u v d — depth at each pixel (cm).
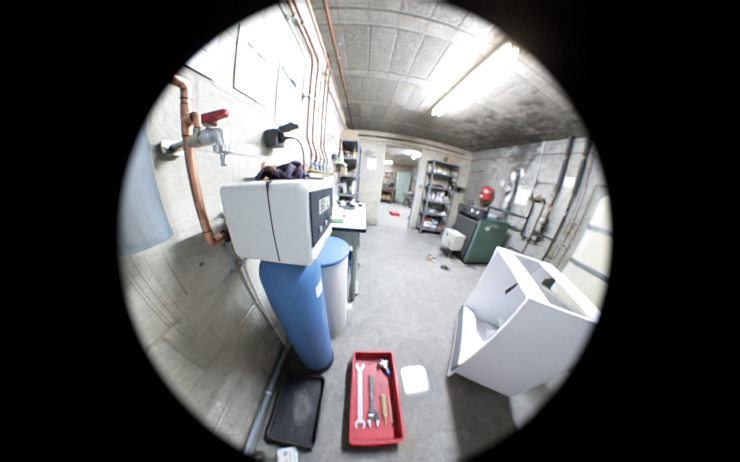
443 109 128.0
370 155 283.5
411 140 268.1
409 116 176.3
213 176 27.5
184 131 13.4
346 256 71.0
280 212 23.4
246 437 23.3
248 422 27.6
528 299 33.0
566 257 94.0
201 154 22.4
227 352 30.2
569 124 60.3
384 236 290.1
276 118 48.0
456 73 73.5
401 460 27.4
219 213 31.6
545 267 53.5
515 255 70.0
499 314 83.1
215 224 30.5
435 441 33.1
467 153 272.3
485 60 50.3
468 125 157.3
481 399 47.0
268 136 44.7
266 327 54.8
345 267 75.0
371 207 334.0
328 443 33.3
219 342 28.2
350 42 59.7
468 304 99.3
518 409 34.8
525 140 131.3
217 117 13.9
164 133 12.6
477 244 185.3
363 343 88.9
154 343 11.4
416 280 162.9
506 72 52.4
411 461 26.6
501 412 37.0
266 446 26.3
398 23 42.2
